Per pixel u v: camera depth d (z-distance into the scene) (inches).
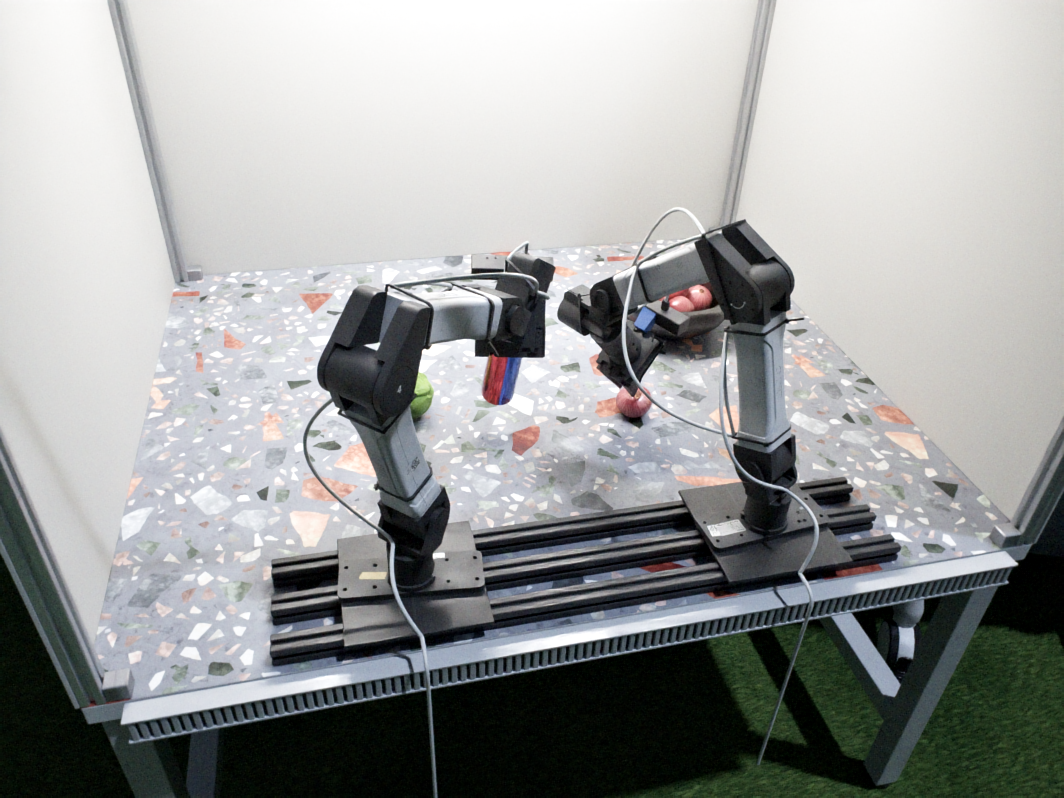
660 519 51.22
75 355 45.76
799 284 74.93
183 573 47.71
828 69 67.14
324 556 47.52
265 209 74.72
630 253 83.34
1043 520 50.61
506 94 73.85
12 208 39.12
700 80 77.27
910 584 49.02
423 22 68.88
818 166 70.00
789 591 48.22
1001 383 52.89
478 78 72.50
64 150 47.86
